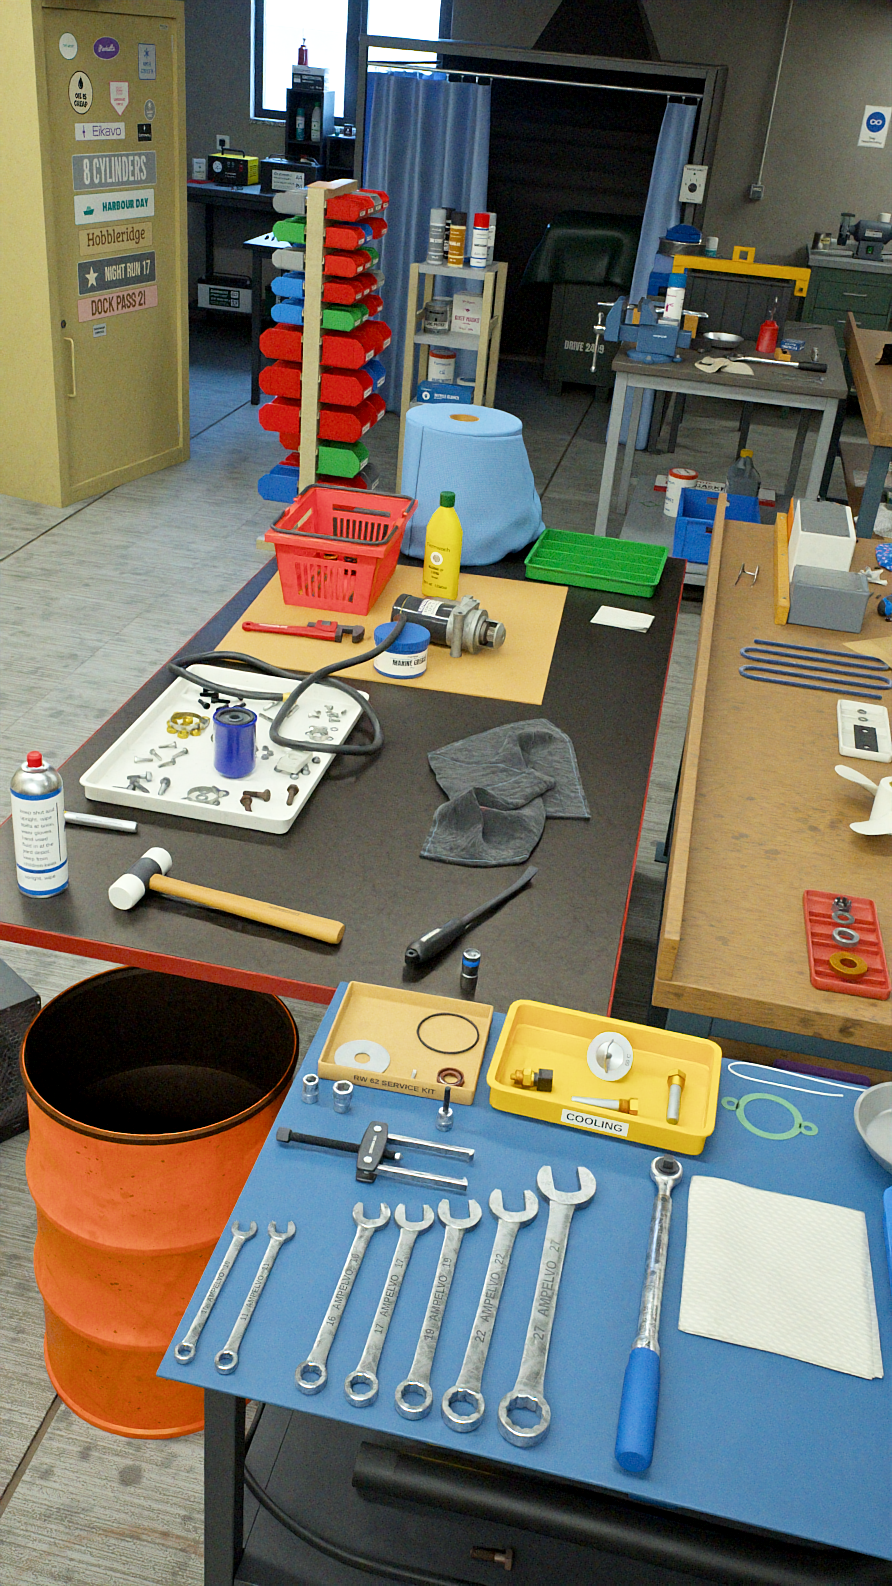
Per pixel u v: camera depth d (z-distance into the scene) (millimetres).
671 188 6639
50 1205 1861
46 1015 1945
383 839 2010
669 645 2763
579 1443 1114
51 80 4992
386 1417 1120
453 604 2680
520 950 1793
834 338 5471
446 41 6691
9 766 3726
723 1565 1318
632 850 2041
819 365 4826
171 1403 1990
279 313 4971
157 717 2282
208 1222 1842
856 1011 1571
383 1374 1155
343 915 1830
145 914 1795
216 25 8471
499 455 2976
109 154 5380
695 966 1622
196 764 2155
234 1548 1285
